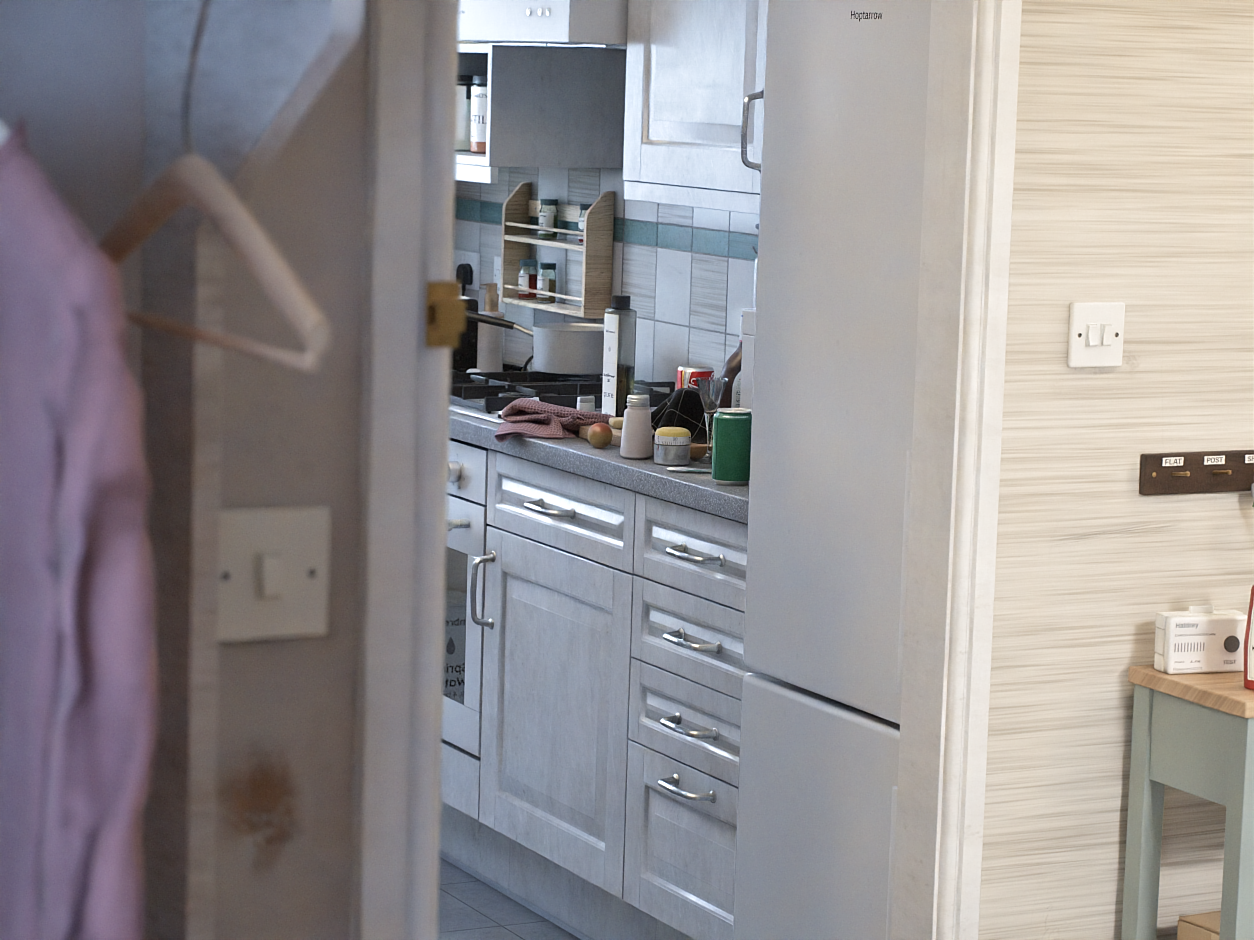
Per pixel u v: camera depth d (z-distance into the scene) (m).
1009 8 4.016
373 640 2.070
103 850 1.490
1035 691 4.192
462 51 6.564
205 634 1.907
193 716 1.910
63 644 1.517
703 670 5.125
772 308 4.731
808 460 4.650
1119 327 4.169
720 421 5.091
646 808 5.331
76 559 1.479
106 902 1.493
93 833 1.493
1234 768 4.056
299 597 2.050
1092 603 4.217
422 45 2.032
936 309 4.109
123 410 1.477
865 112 4.477
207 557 1.901
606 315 5.826
